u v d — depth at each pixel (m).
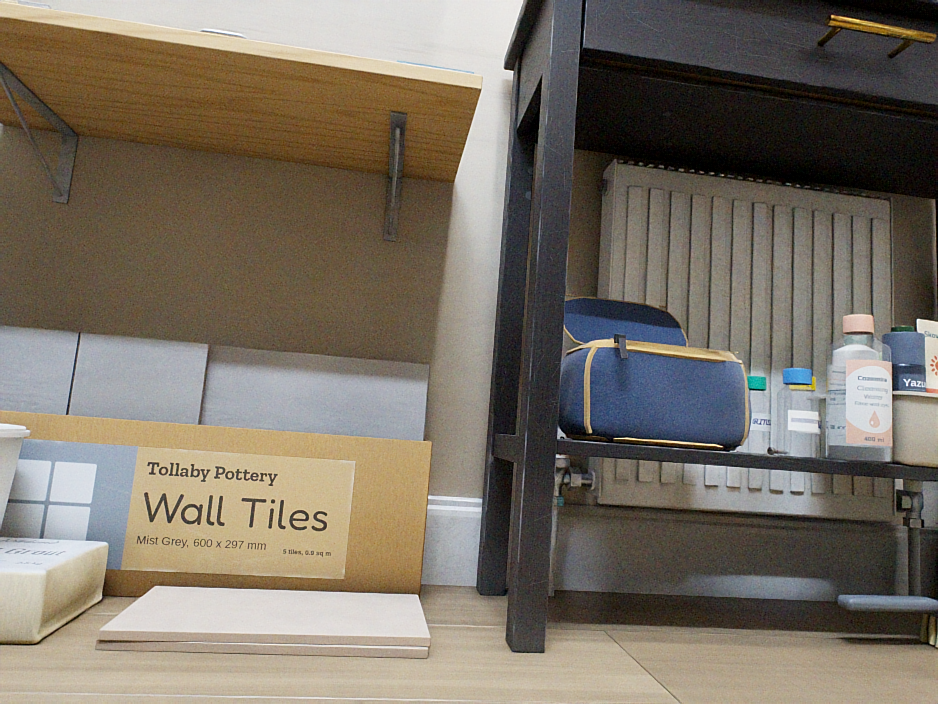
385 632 0.601
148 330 0.868
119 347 0.764
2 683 0.474
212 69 0.687
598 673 0.586
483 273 0.946
